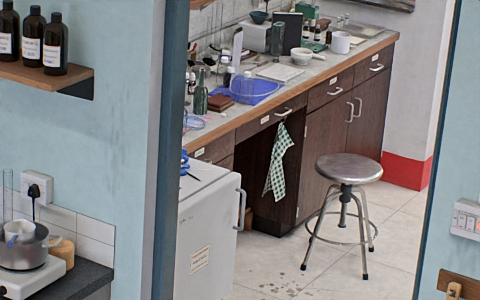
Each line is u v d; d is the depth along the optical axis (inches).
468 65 114.58
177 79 137.66
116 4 134.89
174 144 140.87
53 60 135.12
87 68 139.23
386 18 246.57
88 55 139.27
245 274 215.21
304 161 222.39
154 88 136.84
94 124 141.93
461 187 118.83
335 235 232.38
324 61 223.92
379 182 257.69
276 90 206.72
